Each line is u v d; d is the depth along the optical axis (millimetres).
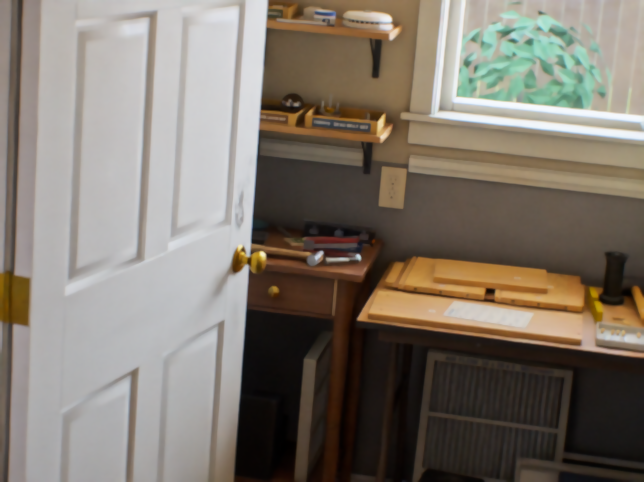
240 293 3494
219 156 3273
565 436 4318
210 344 3393
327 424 4034
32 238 2626
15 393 2706
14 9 2553
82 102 2709
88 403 2923
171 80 3004
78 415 2888
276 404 4070
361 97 4202
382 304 3807
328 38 4181
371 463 4444
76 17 2637
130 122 2882
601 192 4133
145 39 2888
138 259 3009
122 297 2964
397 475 4375
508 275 4041
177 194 3121
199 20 3084
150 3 2873
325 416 4346
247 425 4099
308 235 4220
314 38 4188
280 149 4263
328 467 4063
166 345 3181
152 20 2901
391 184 4236
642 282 4102
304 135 4256
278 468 4217
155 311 3107
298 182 4290
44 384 2742
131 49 2839
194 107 3123
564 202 4166
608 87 11742
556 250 4200
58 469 2850
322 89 4217
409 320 3716
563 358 3695
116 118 2830
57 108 2628
